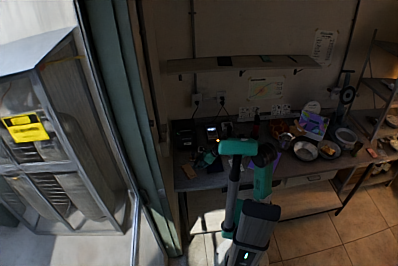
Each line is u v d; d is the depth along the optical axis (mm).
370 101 1917
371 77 1655
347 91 1501
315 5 1306
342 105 1598
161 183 1126
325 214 2053
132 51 681
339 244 1786
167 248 1664
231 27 1385
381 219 1911
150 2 1179
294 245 1840
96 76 670
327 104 1889
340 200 1966
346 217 1995
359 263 1609
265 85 1702
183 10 1283
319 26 1409
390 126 1664
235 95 1738
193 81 1621
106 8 570
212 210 1967
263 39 1456
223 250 1814
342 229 1899
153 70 1172
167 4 1246
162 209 1276
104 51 655
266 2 1287
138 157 973
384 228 1826
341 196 2199
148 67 903
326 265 1652
